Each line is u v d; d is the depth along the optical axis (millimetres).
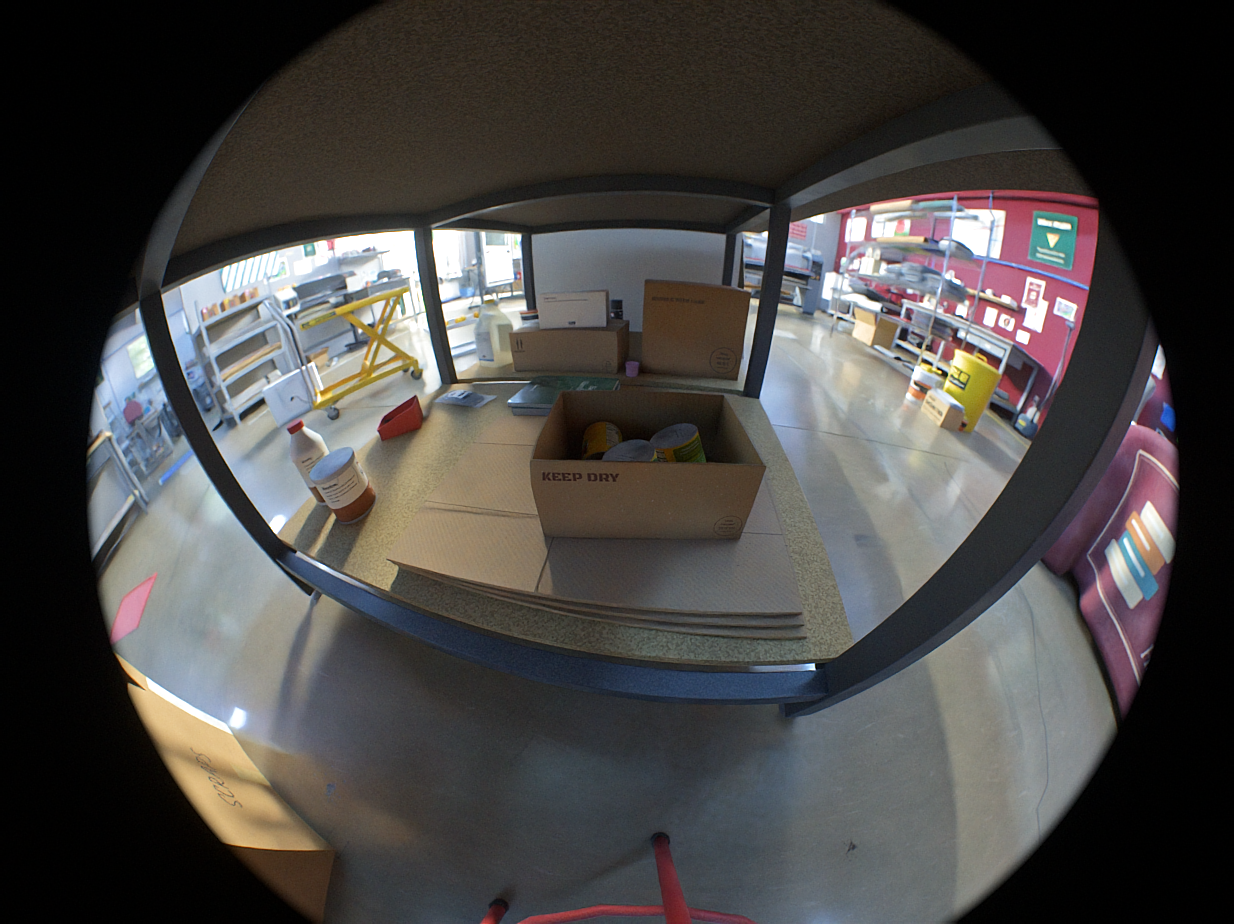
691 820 287
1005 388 2097
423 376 1758
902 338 4082
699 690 322
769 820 269
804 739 372
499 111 206
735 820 279
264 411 1705
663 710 439
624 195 792
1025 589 483
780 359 2088
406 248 4789
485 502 506
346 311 1111
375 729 333
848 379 1904
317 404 1192
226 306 1039
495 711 417
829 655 324
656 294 893
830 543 726
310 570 394
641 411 551
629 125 296
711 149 370
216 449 240
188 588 333
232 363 1495
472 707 415
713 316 923
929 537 719
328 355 3043
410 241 5160
